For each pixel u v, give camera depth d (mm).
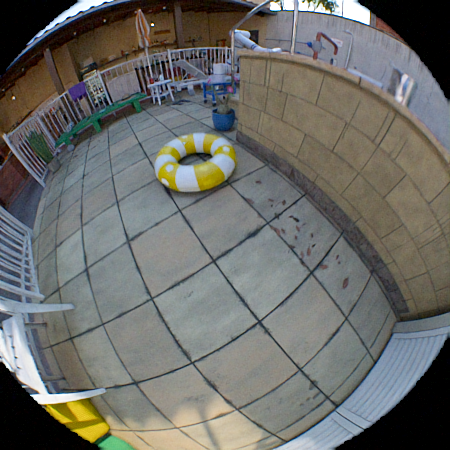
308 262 676
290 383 357
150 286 645
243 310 583
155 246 754
